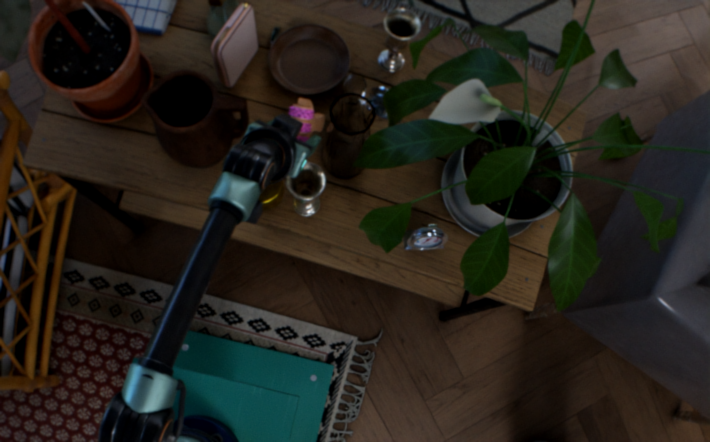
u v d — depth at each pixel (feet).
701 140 3.678
